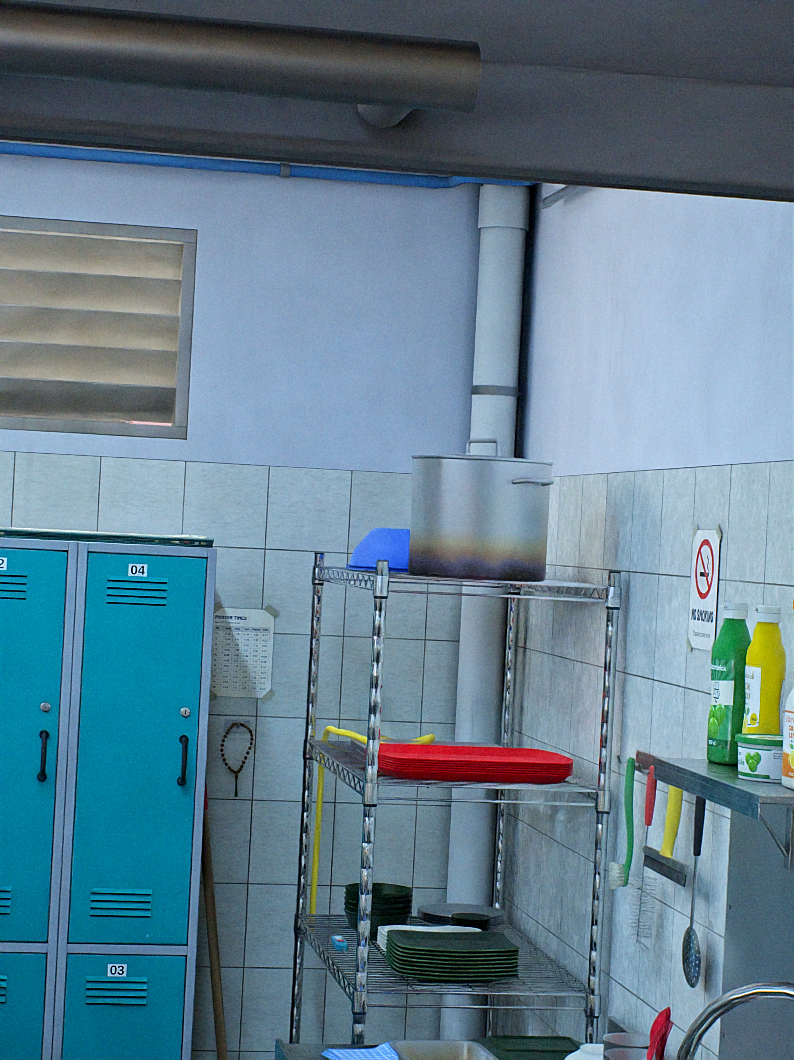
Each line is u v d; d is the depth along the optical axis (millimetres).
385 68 682
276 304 5469
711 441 4053
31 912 4909
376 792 4425
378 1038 5519
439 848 5544
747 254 3909
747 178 766
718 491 3999
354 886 5064
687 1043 3103
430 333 5534
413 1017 5534
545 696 5151
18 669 4902
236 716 5456
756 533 3790
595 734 4716
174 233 5426
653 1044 3916
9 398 5424
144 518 5416
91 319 5427
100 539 5255
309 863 5488
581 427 4957
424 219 5530
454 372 5545
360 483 5506
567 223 5174
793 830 3546
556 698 5051
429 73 685
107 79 676
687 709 4111
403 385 5523
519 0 771
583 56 774
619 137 758
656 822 4262
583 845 4764
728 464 3956
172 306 5502
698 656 4064
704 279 4142
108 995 4935
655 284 4451
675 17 780
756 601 3773
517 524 4538
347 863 5504
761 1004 3649
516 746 5404
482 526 4518
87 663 4928
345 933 5504
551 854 5025
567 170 756
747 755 3306
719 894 3882
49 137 739
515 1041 4243
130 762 4945
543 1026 5016
